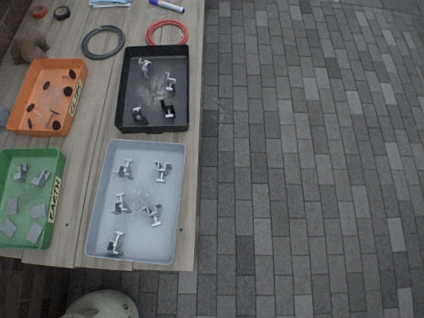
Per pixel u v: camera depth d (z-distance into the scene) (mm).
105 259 552
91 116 691
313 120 1697
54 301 1158
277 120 1696
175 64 758
